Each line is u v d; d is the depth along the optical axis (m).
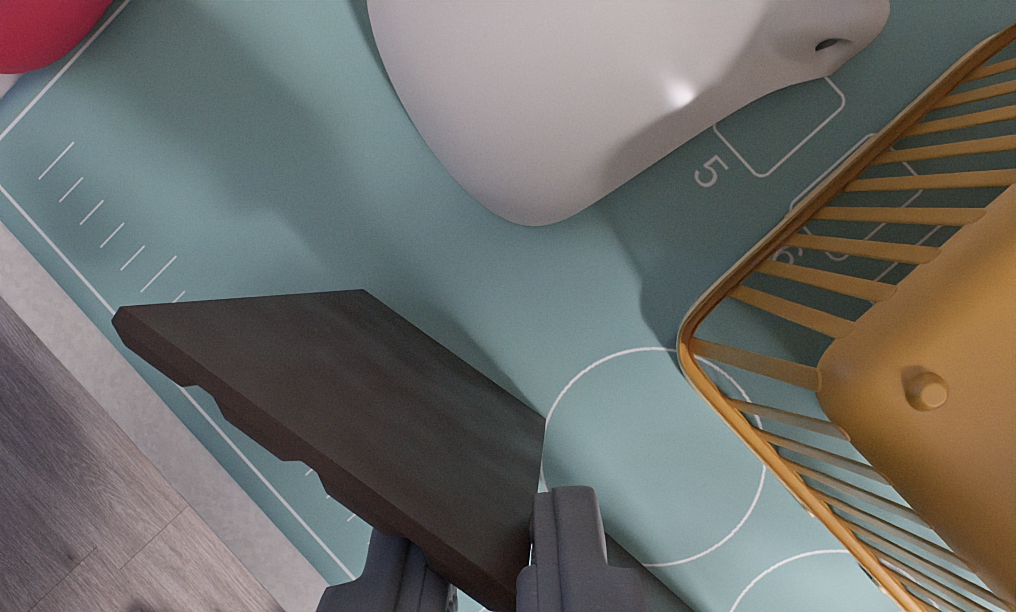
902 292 0.130
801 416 0.149
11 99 0.222
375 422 0.119
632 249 0.208
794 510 0.209
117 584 1.062
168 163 0.219
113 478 1.050
